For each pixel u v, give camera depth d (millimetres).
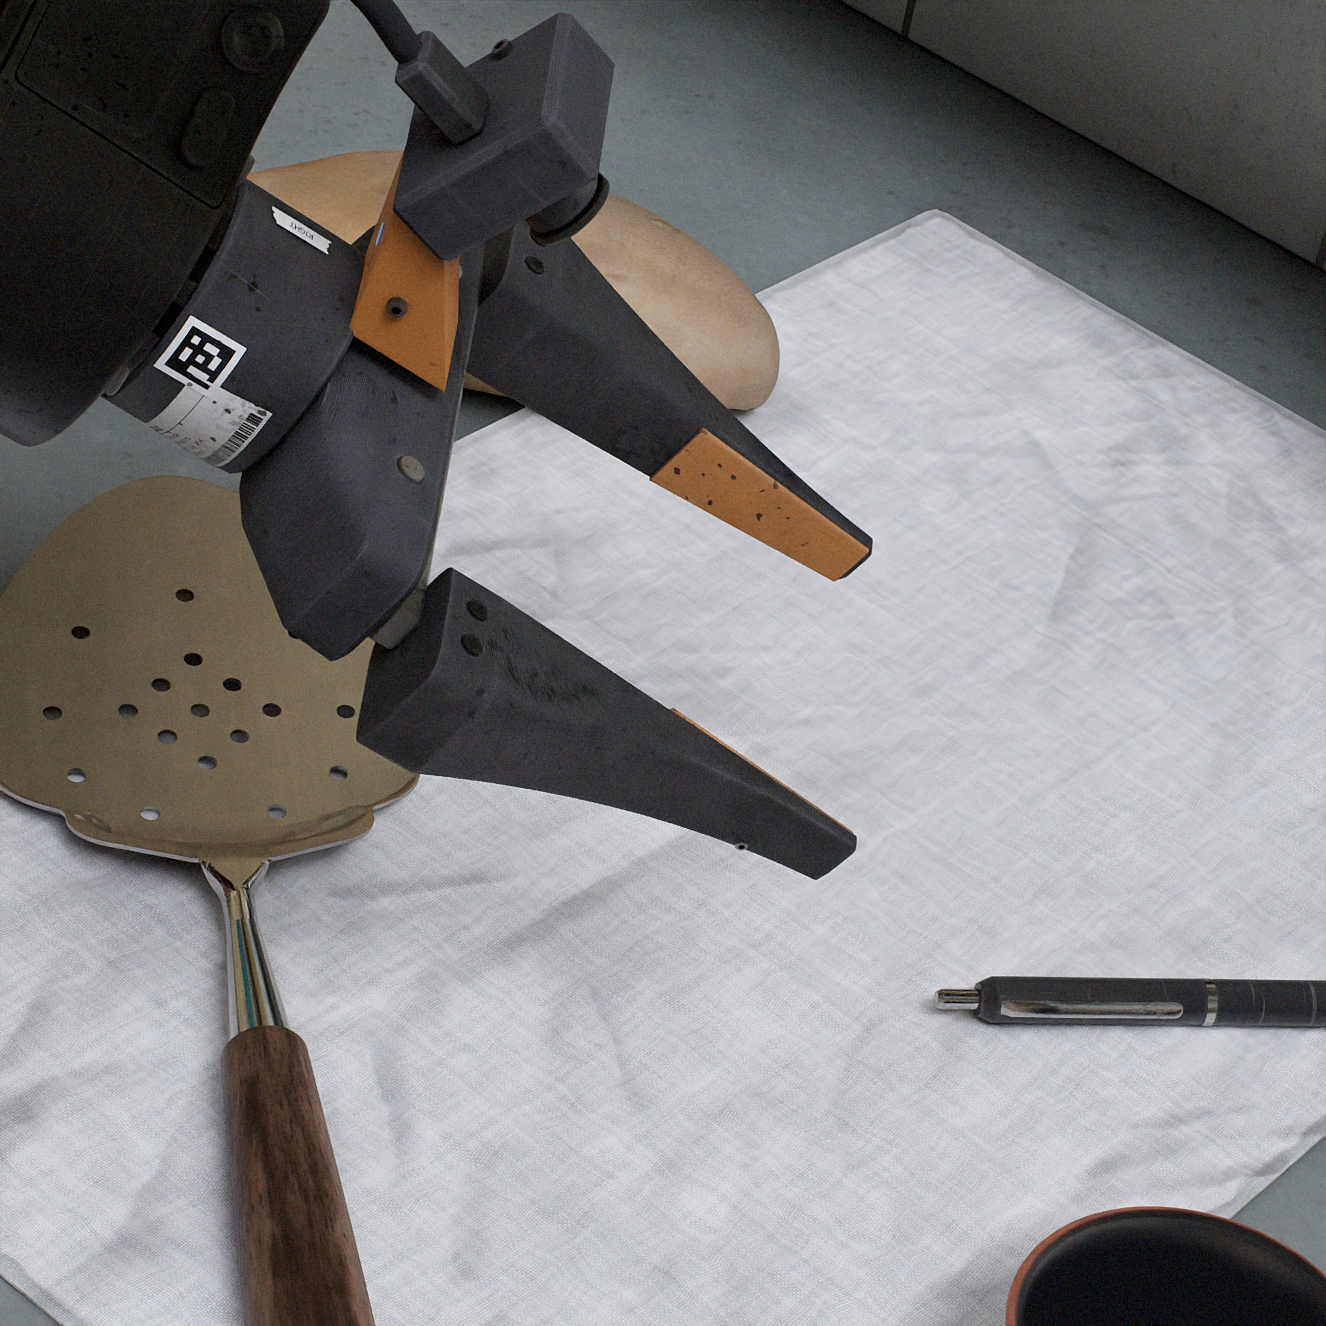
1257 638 951
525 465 958
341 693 867
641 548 938
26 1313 723
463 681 696
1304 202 1088
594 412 798
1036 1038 825
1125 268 1079
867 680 912
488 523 937
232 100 697
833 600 935
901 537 960
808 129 1111
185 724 852
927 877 860
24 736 841
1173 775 903
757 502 810
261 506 721
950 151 1115
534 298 782
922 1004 827
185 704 856
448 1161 769
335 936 815
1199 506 992
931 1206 781
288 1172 734
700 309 958
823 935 839
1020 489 985
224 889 800
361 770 852
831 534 814
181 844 824
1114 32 1108
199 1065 779
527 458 961
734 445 803
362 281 722
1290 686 938
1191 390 1034
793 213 1074
